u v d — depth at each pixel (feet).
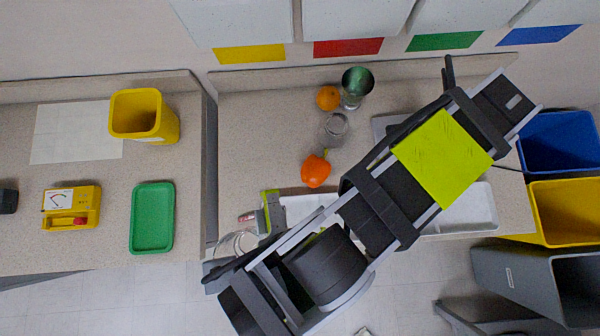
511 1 1.240
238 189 2.301
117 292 4.858
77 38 1.774
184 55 2.034
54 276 3.808
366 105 2.467
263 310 0.653
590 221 3.764
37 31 1.688
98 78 2.156
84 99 2.400
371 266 0.651
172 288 4.875
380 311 4.806
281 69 2.251
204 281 0.793
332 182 2.316
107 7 1.549
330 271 0.613
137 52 1.959
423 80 2.522
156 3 1.548
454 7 1.250
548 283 3.321
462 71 2.437
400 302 4.838
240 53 1.510
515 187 2.312
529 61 2.510
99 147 2.306
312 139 2.397
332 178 2.323
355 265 0.632
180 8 1.135
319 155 2.366
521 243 5.061
